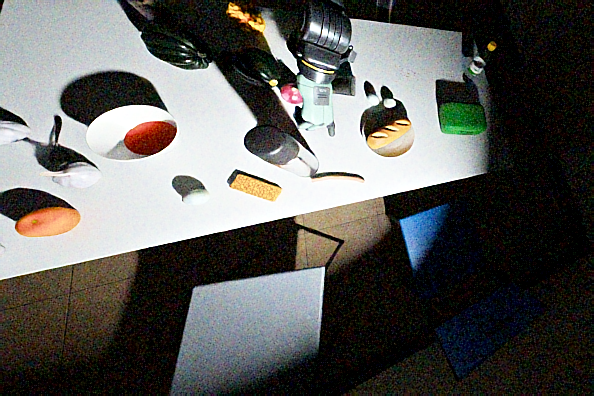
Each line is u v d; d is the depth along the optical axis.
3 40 0.452
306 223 1.152
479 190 1.623
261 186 0.535
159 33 0.476
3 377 0.713
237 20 0.620
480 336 0.621
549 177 1.944
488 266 0.980
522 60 2.139
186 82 0.550
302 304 0.709
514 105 2.046
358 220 1.252
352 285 1.150
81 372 0.770
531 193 1.809
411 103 0.787
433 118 0.804
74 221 0.408
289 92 0.582
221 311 0.636
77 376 0.765
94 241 0.421
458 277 0.928
